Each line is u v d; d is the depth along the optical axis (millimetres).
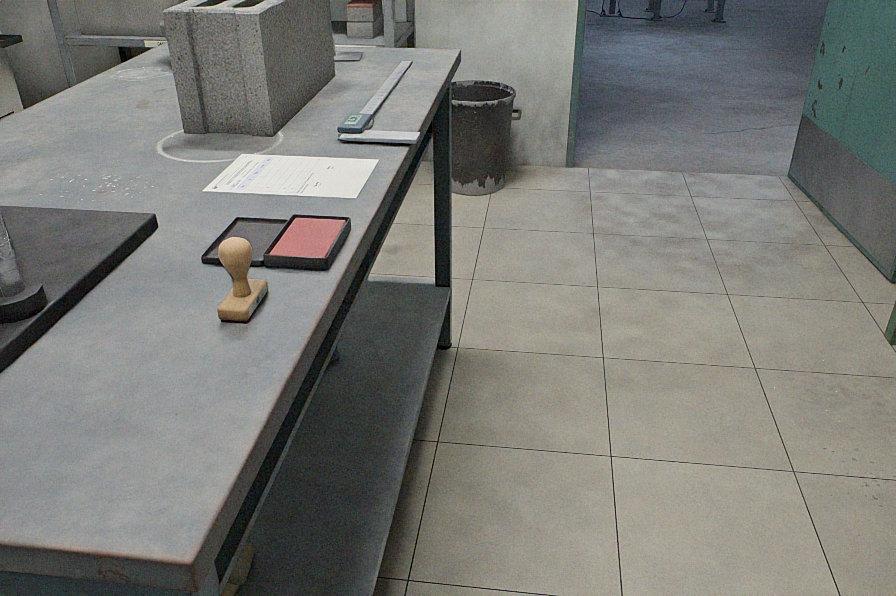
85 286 781
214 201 995
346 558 1245
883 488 1655
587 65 4980
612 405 1908
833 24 2830
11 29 3377
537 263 2572
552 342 2156
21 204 990
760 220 2865
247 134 1234
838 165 2779
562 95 3207
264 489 794
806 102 3049
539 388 1970
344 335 1823
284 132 1242
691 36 5755
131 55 3347
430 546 1522
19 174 1083
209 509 526
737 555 1499
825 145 2881
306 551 1258
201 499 534
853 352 2106
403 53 1733
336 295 799
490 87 3122
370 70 1598
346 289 840
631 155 3489
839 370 2033
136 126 1273
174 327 730
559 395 1944
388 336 1818
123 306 764
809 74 4751
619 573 1462
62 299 744
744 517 1584
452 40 3153
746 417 1865
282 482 1396
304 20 1339
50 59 3423
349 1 3129
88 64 3412
